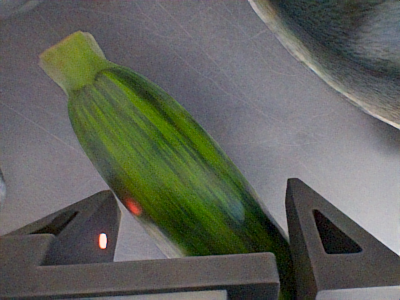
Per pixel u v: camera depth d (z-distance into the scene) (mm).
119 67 110
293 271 127
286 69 172
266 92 176
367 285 94
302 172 195
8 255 80
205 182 111
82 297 73
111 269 75
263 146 188
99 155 105
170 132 107
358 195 201
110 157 104
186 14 161
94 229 110
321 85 175
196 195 109
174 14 161
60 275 75
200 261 75
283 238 131
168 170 106
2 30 163
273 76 173
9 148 187
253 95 177
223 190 115
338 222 110
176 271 74
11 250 81
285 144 188
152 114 106
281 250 126
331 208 115
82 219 105
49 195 199
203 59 169
